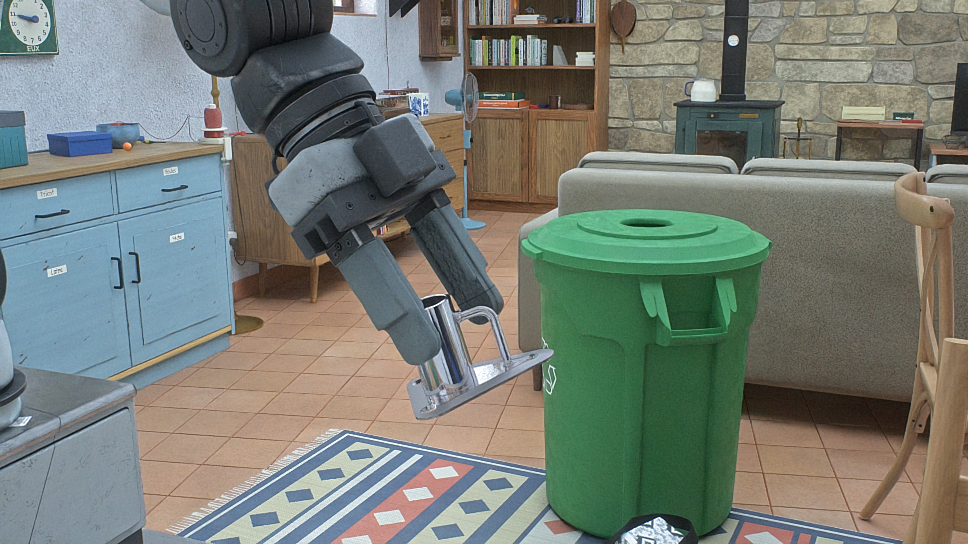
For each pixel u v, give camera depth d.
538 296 3.174
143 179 3.253
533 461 2.755
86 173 2.989
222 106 4.319
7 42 3.193
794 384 2.926
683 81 6.509
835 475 2.653
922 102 5.975
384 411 3.142
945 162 6.000
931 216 1.815
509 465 2.723
